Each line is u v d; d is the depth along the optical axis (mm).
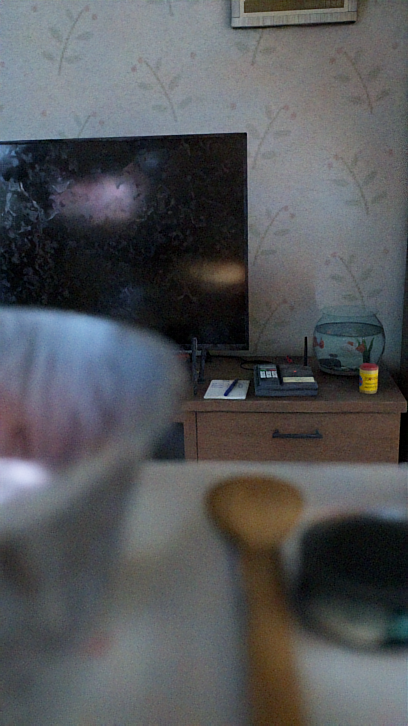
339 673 304
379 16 1694
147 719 281
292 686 279
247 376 1766
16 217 1750
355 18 1679
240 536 401
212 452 1629
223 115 1796
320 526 372
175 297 1768
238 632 333
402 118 1755
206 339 1791
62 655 269
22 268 1787
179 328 1790
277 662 292
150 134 1828
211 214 1699
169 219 1713
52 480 202
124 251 1747
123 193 1706
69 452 442
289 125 1787
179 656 318
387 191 1809
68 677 306
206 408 1586
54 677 306
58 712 286
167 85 1789
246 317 1761
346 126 1774
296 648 321
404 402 1536
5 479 467
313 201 1835
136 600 361
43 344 462
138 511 458
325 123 1777
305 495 475
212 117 1800
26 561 215
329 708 284
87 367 434
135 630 337
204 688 297
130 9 1746
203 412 1603
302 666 309
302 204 1840
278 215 1854
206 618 345
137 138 1662
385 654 315
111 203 1716
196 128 1812
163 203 1703
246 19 1704
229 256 1724
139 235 1732
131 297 1780
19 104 1840
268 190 1839
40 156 1701
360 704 286
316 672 305
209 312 1770
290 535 409
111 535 273
